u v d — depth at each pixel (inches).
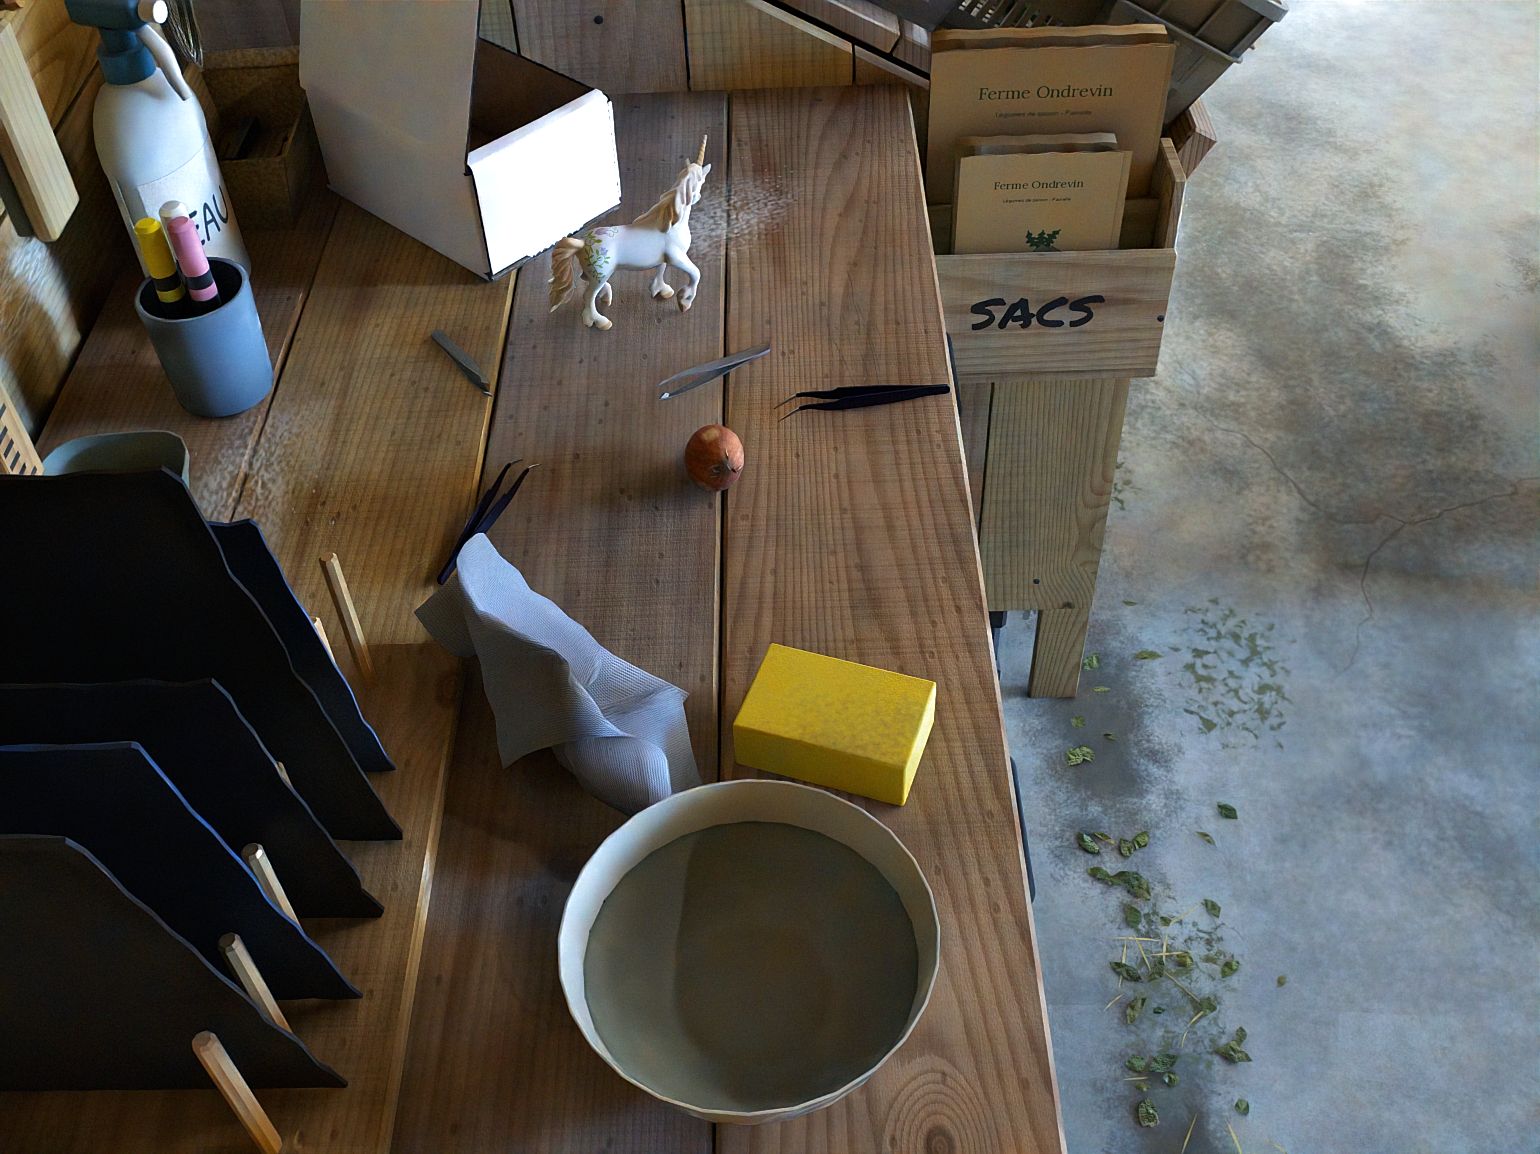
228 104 51.50
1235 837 70.96
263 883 26.51
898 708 31.90
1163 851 70.58
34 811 20.66
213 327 39.27
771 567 36.74
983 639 34.93
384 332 43.80
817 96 52.36
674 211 41.78
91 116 45.47
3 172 36.20
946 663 34.47
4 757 19.18
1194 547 84.16
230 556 24.86
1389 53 122.34
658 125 51.35
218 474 39.77
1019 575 70.59
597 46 51.67
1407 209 106.58
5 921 19.32
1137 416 91.96
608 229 41.83
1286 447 89.62
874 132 50.57
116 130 40.07
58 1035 24.02
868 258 45.53
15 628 23.21
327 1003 28.35
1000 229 53.73
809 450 39.63
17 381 40.69
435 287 45.26
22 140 35.88
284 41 51.32
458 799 32.29
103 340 44.06
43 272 42.29
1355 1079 62.50
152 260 38.51
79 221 44.57
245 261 45.56
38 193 36.68
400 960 28.94
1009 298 55.30
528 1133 27.14
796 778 32.31
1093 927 67.95
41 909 18.95
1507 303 98.70
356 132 45.71
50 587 22.19
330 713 29.73
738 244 46.26
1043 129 52.45
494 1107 27.50
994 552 69.49
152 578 22.04
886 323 43.28
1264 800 72.35
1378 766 73.47
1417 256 102.61
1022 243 54.19
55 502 20.32
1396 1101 61.76
